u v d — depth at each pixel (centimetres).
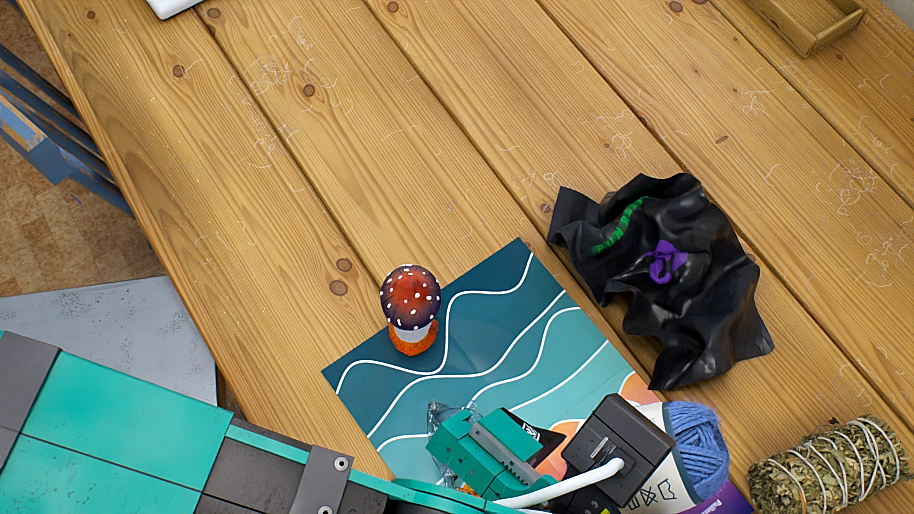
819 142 85.2
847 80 88.3
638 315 75.7
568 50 89.7
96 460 35.4
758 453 72.3
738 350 75.3
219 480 36.8
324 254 79.8
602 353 75.8
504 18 91.5
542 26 91.0
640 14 91.8
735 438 72.8
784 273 79.2
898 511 70.4
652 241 76.9
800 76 88.5
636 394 74.3
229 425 37.5
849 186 83.1
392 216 81.5
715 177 83.4
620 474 44.1
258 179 83.1
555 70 88.7
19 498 34.1
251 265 79.3
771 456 69.7
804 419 73.5
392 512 39.1
